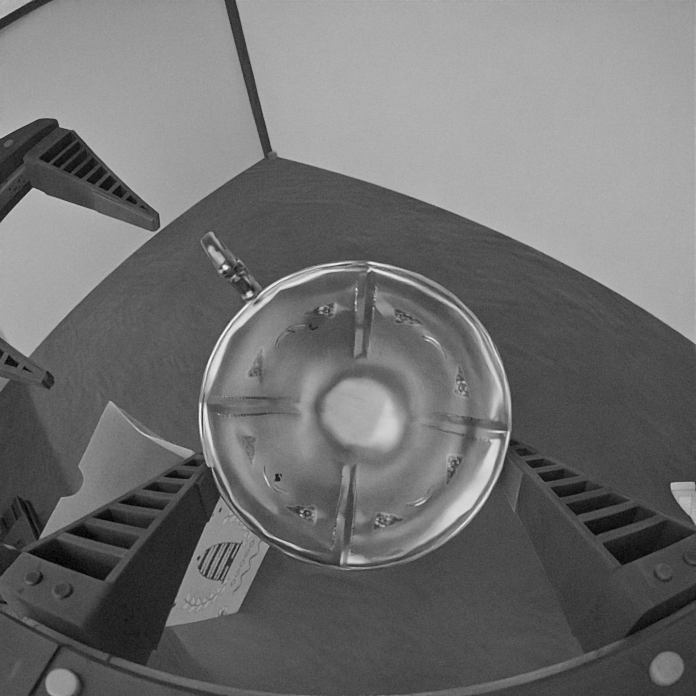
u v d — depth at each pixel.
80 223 0.619
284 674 0.314
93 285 0.718
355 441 0.153
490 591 0.350
